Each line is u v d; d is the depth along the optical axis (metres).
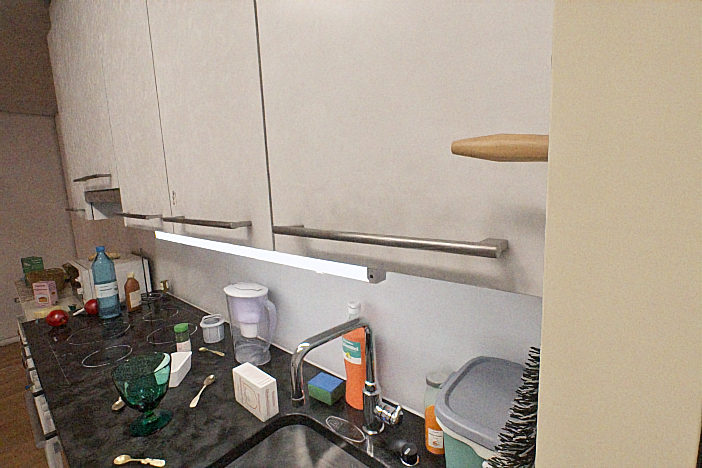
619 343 0.054
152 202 0.861
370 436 0.737
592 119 0.052
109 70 0.951
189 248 1.575
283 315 1.127
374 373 0.736
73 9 1.124
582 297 0.057
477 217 0.302
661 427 0.052
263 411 0.793
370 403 0.733
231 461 0.717
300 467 0.847
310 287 1.009
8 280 3.292
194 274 1.578
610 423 0.056
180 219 0.657
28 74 2.276
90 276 1.745
